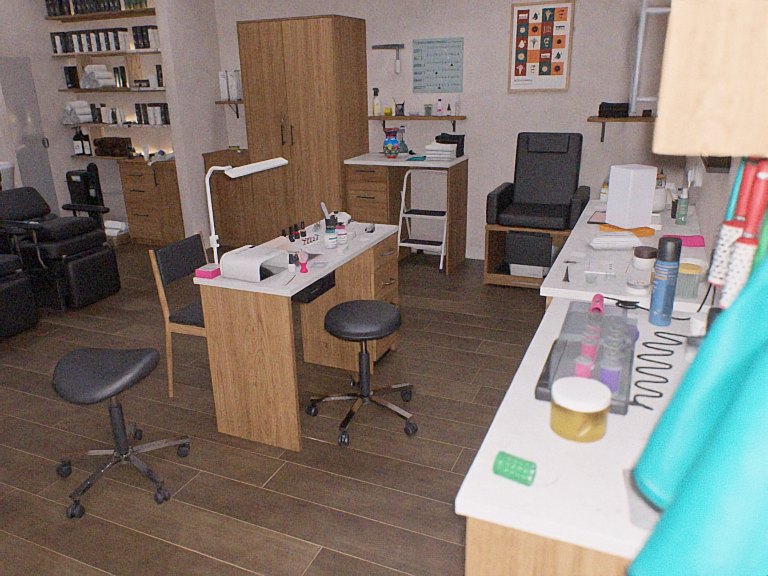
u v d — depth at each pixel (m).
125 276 5.156
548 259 4.404
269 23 4.867
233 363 2.669
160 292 2.971
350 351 3.366
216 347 2.680
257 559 2.085
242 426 2.769
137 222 6.024
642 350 1.494
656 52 4.345
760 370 0.511
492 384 3.210
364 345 2.821
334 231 2.957
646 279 1.995
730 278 1.056
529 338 3.749
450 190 4.774
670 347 1.506
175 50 5.274
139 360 2.304
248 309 2.536
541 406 1.257
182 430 2.865
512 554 0.983
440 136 4.959
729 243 1.149
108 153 6.165
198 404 3.091
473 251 5.363
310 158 5.097
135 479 2.521
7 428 2.921
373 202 5.042
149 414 3.010
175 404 3.097
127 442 2.499
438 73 5.009
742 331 0.621
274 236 5.497
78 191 6.237
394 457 2.620
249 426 2.750
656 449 0.674
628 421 1.196
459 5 4.787
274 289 2.435
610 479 1.028
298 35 4.798
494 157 5.047
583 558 0.930
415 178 5.388
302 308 3.408
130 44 5.886
